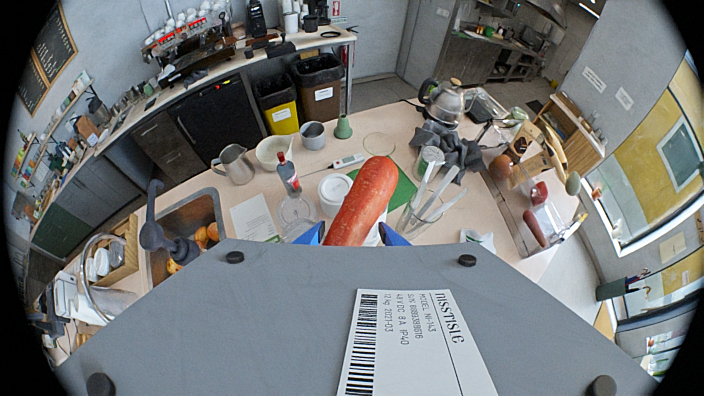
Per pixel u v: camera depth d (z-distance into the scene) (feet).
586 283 3.968
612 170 6.346
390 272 0.173
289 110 5.328
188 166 4.611
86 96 1.706
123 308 0.827
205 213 1.770
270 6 4.112
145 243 0.317
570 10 6.637
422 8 5.452
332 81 5.119
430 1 4.856
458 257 0.196
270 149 1.808
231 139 4.878
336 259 0.197
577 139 3.746
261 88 5.140
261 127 5.166
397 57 8.162
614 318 2.728
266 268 0.167
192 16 2.151
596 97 3.040
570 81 3.760
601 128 3.270
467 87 9.059
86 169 2.180
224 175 1.612
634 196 4.694
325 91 5.404
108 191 3.274
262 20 3.939
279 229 1.502
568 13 7.081
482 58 7.225
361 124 2.137
